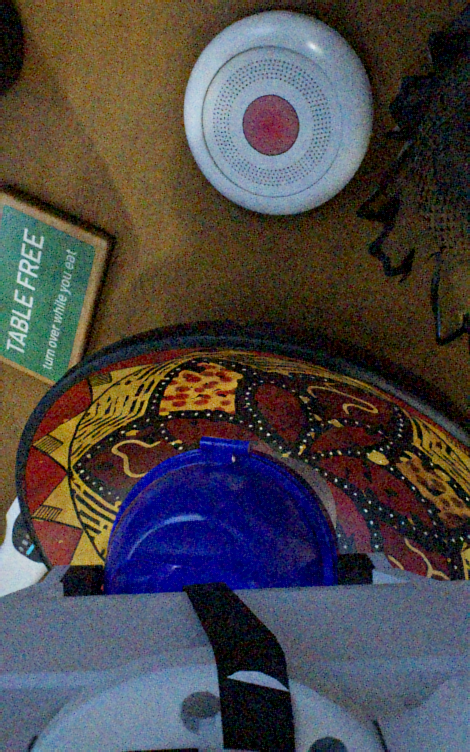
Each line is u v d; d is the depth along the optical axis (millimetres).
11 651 128
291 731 90
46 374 473
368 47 308
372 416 354
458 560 371
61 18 341
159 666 94
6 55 337
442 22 294
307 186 326
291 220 366
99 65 349
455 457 312
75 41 345
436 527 379
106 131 368
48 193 401
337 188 324
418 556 399
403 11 296
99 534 432
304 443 429
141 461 422
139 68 343
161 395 376
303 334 282
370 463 404
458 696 89
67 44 347
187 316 423
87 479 408
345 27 306
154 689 92
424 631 129
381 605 142
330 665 119
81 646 128
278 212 339
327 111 303
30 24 347
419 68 306
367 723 96
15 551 526
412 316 378
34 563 528
